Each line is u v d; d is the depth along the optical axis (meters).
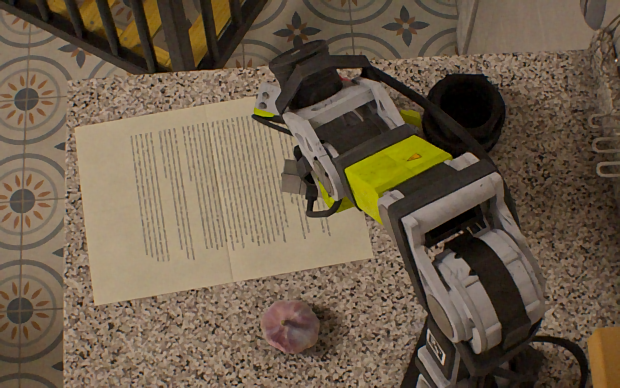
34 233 2.160
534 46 1.642
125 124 1.250
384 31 2.327
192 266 1.188
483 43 2.062
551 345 1.155
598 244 1.197
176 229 1.203
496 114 1.194
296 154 1.033
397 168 0.882
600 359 0.559
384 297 1.175
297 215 1.209
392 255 1.193
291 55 1.023
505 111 1.212
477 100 1.251
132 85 1.269
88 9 2.080
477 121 1.241
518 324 0.804
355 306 1.172
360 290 1.178
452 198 0.804
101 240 1.199
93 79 1.272
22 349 2.073
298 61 1.001
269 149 1.238
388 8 2.348
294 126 0.987
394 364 1.148
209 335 1.160
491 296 0.796
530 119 1.253
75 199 1.217
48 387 2.046
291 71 1.007
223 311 1.170
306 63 0.995
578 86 1.268
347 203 1.022
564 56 1.283
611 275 1.183
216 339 1.158
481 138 1.199
